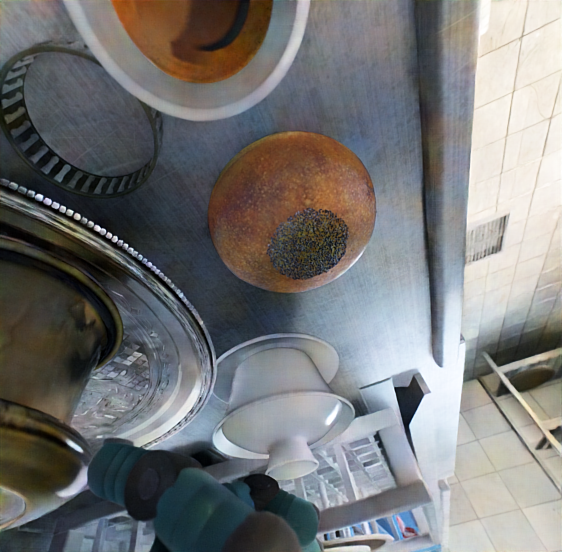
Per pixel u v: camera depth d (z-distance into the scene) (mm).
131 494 86
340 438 382
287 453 193
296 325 249
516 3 877
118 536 516
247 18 98
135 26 95
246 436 203
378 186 178
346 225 143
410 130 159
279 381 201
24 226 132
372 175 173
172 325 187
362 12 124
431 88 138
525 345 2257
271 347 238
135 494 86
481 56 951
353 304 243
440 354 298
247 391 204
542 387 2302
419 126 158
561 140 1186
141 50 99
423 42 129
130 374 218
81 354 149
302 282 163
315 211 136
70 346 143
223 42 102
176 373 226
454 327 267
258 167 135
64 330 142
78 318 151
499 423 2254
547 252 1611
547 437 1791
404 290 242
